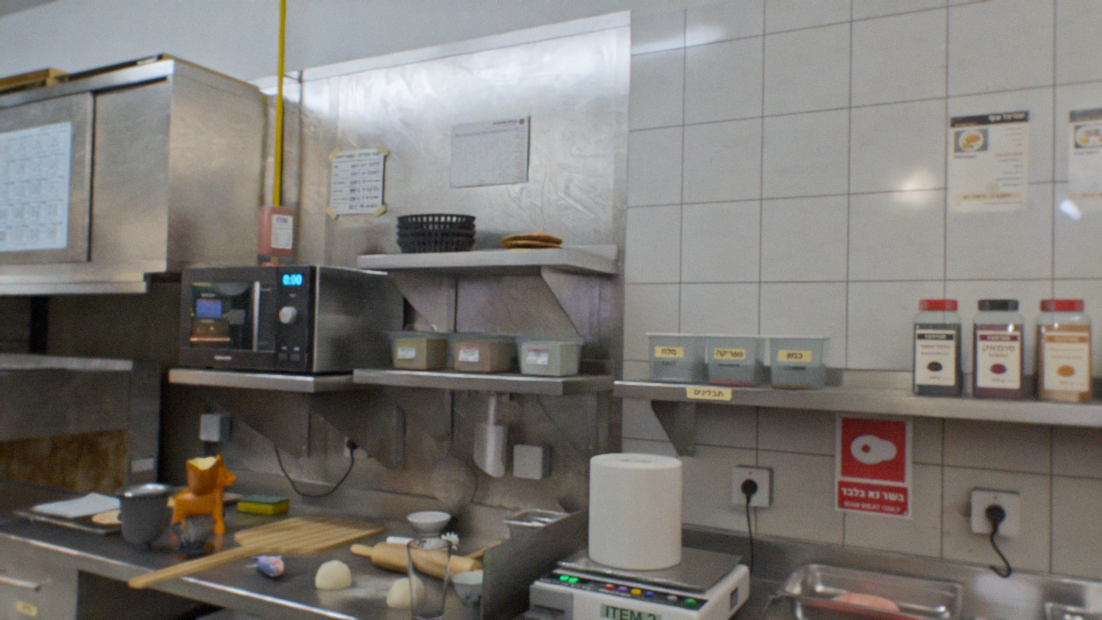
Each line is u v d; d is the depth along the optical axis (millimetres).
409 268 2093
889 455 1783
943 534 1735
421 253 2134
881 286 1810
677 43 2057
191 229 2398
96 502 2358
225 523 2315
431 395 2294
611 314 2117
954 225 1745
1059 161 1657
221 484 2222
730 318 1969
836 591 1769
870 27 1839
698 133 2023
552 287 1956
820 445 1860
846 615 1544
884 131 1818
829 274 1863
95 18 3216
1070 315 1640
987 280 1712
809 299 1883
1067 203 1648
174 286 2928
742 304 1956
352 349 2210
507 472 2251
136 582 1731
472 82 2350
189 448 2862
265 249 2341
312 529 2241
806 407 1621
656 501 1591
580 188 2173
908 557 1741
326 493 2478
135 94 2456
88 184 2531
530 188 2247
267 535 2152
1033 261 1673
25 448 2946
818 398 1611
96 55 3205
